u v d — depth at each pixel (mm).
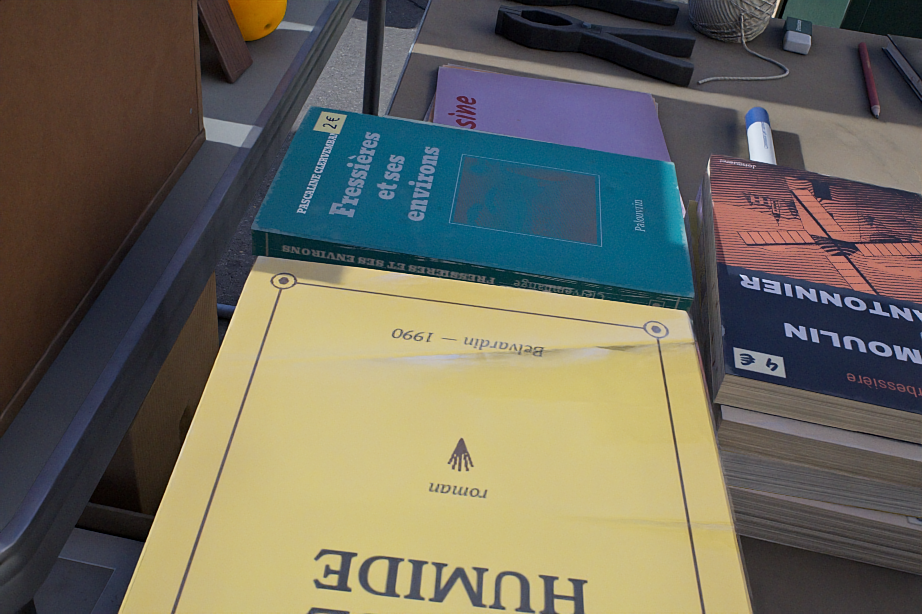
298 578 181
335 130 433
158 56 483
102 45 415
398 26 2540
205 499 193
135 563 1028
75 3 384
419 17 2605
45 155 380
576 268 373
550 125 641
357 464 205
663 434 224
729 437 360
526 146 444
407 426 216
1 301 365
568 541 196
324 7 761
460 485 204
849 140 692
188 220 513
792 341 370
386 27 2524
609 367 241
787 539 387
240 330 233
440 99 651
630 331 253
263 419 212
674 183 434
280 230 368
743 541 388
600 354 244
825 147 678
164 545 183
